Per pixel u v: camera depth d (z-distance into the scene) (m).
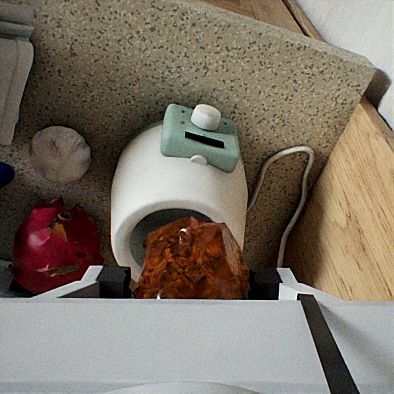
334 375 0.071
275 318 0.112
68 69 0.428
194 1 0.421
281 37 0.414
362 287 0.367
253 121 0.460
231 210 0.380
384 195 0.368
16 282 0.522
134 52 0.419
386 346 0.101
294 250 0.513
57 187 0.503
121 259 0.396
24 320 0.108
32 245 0.453
